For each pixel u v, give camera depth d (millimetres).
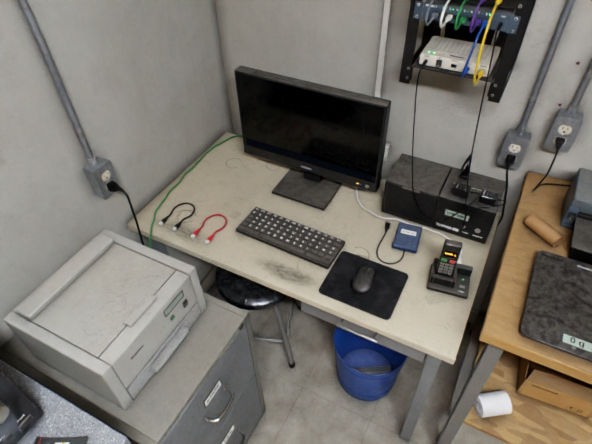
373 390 1839
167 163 1761
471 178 1551
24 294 1369
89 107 1361
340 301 1394
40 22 1153
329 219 1643
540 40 1293
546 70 1318
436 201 1512
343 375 1867
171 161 1779
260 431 1860
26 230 1305
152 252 1328
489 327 1138
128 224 1654
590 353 1058
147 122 1595
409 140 1700
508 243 1328
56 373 1291
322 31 1583
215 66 1837
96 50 1322
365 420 1879
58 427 997
